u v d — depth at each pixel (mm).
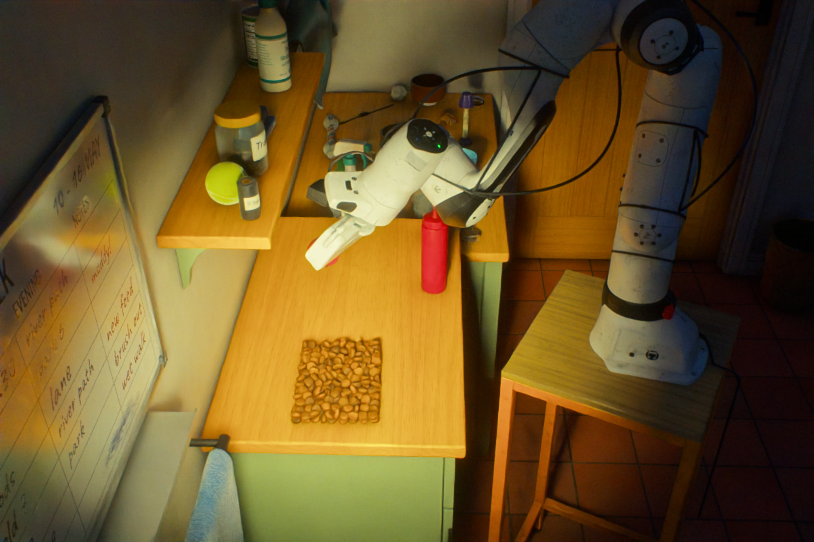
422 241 1764
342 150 2089
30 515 853
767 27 2863
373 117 2797
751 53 2917
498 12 2801
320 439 1489
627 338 1592
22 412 833
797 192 3149
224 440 1370
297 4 2157
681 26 1197
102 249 1028
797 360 2952
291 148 1468
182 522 1415
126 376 1115
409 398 1569
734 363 2943
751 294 3257
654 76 1334
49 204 884
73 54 963
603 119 3084
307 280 1868
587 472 2558
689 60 1262
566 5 1242
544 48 1270
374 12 2817
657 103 1344
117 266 1077
